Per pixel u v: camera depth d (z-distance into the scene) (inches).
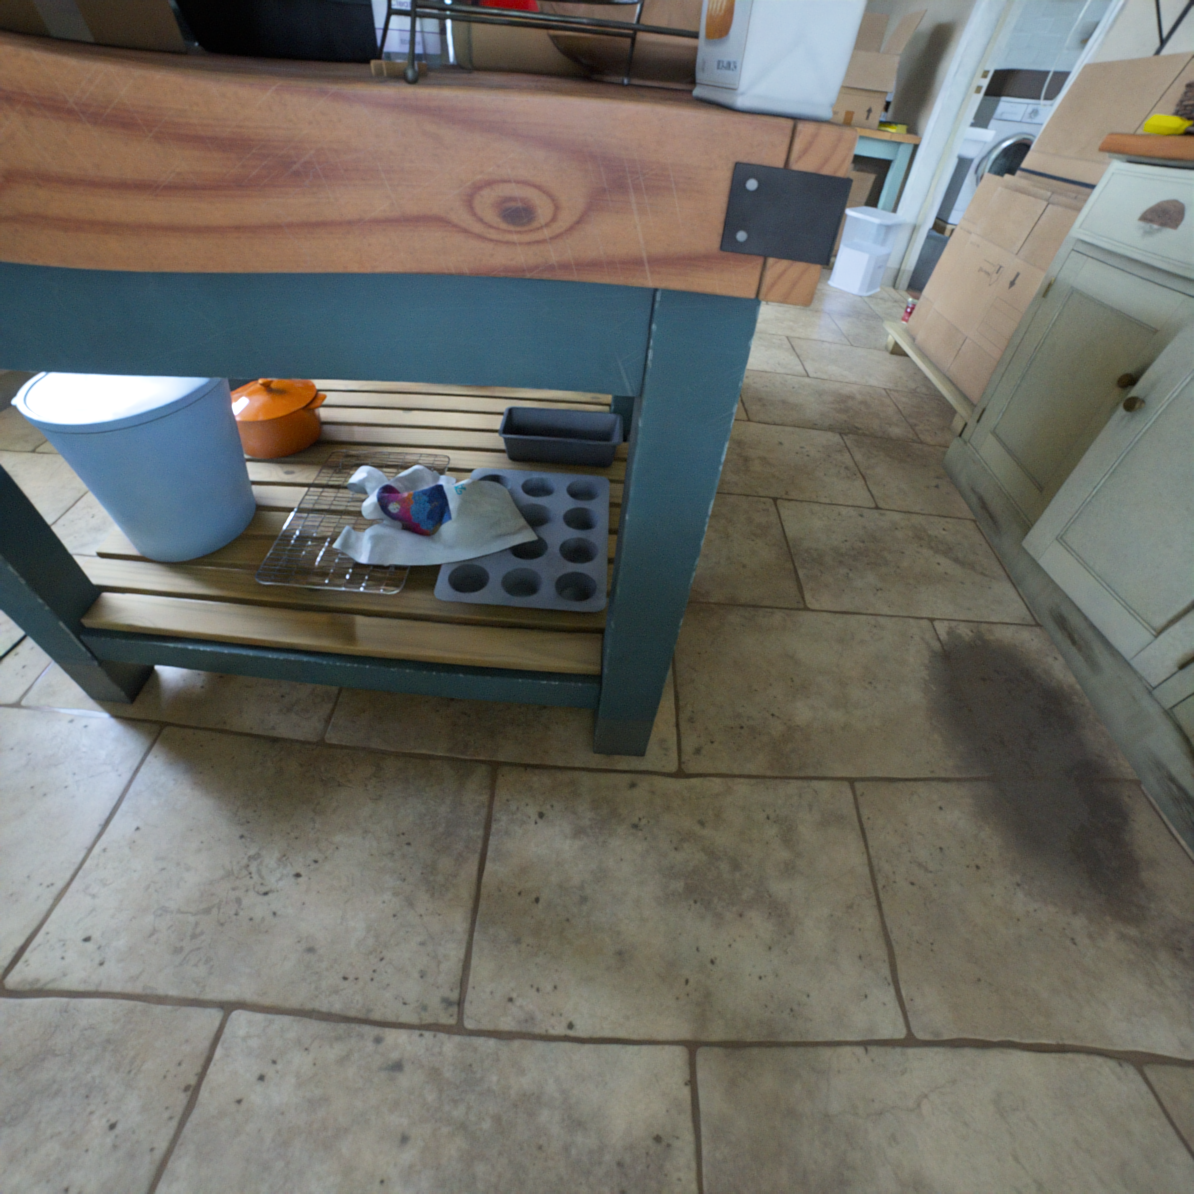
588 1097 25.62
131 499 32.94
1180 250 39.25
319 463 47.29
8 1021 26.03
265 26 29.84
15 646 41.21
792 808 37.44
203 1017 26.53
